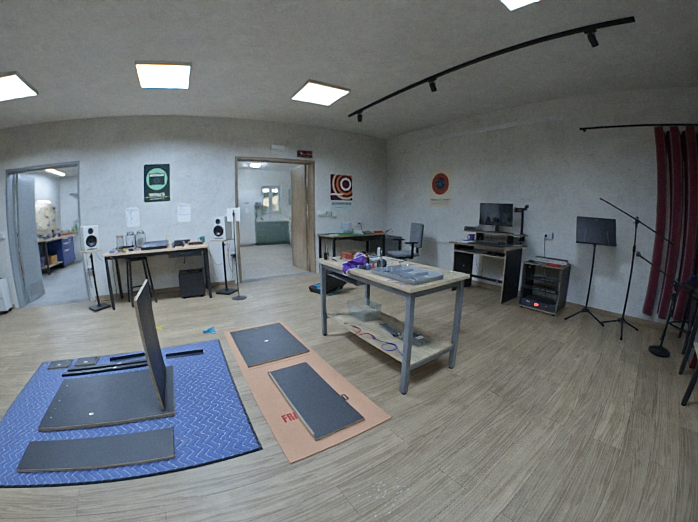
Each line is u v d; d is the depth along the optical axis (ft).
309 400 5.230
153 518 2.178
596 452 2.918
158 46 5.793
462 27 5.806
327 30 6.386
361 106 12.664
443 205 15.539
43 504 1.539
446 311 10.421
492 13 4.942
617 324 7.490
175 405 4.684
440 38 6.515
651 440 2.583
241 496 2.912
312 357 7.124
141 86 7.686
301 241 18.164
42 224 16.142
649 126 6.054
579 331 7.517
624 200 7.500
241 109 12.210
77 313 8.677
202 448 3.701
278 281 15.308
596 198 8.499
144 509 2.265
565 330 7.758
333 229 17.649
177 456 3.403
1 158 6.631
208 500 2.730
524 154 10.995
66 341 6.299
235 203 14.123
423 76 9.148
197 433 4.031
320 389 5.623
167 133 11.582
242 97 10.771
